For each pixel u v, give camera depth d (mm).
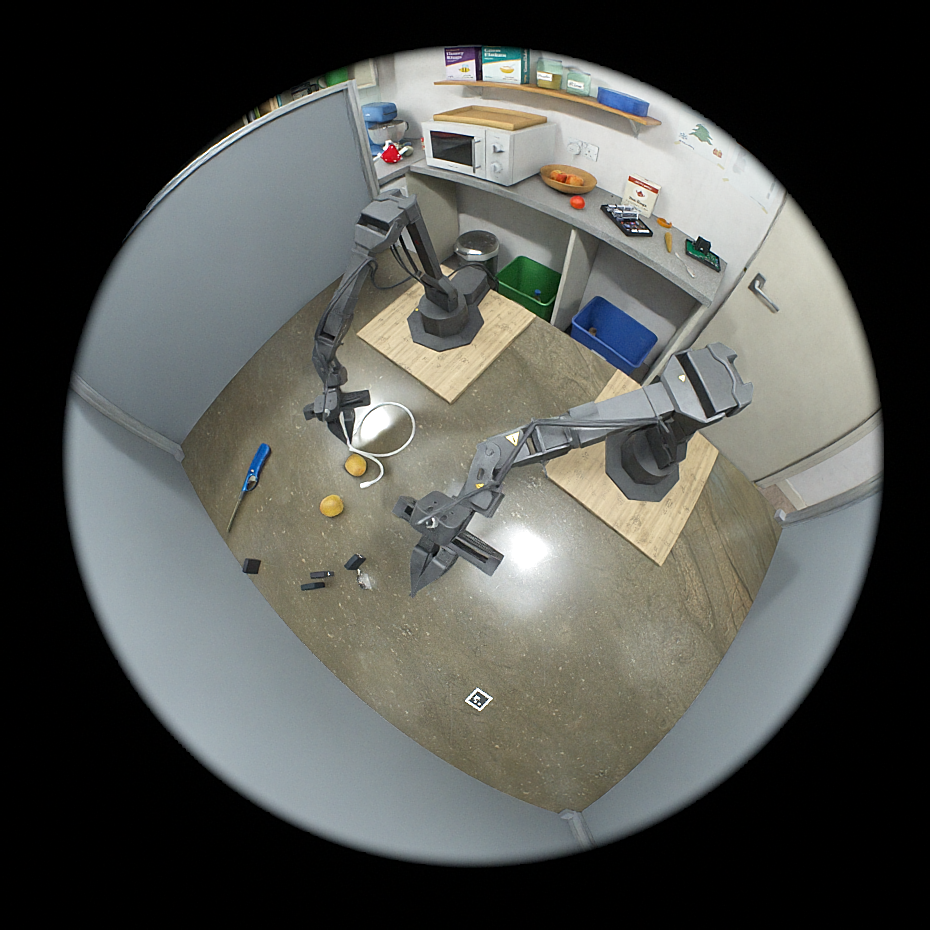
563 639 667
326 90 374
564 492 772
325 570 727
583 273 1481
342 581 719
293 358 919
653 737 557
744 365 1137
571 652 656
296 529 759
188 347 694
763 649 485
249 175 485
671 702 589
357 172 745
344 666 654
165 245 422
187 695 246
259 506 778
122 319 425
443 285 734
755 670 459
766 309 856
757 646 515
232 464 817
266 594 706
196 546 602
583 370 873
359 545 746
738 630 631
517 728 600
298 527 760
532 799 517
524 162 997
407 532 753
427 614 695
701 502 749
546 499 768
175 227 412
